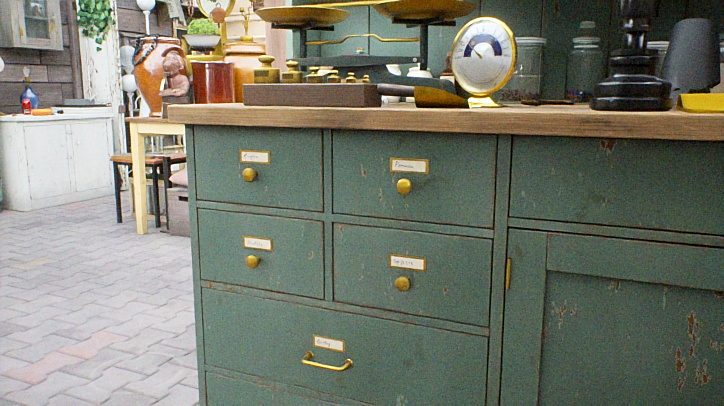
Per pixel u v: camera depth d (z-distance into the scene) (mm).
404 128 945
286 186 1092
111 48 5207
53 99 5224
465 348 996
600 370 915
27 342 2185
